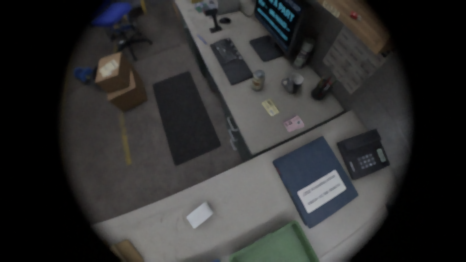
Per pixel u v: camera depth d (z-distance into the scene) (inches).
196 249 22.48
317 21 31.42
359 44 24.95
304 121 33.26
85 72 79.25
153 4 112.37
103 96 79.14
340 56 29.92
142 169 64.23
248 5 50.23
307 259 21.46
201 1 51.67
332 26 28.62
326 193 23.67
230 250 22.46
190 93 78.57
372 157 25.63
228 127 59.84
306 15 25.61
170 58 88.64
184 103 76.32
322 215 22.41
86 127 71.93
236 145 58.46
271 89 36.50
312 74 38.27
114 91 66.09
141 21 104.73
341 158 27.91
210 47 42.03
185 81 81.54
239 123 33.17
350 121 30.85
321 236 22.91
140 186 61.46
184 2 51.74
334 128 30.28
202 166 64.83
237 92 36.23
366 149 26.47
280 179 26.68
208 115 73.93
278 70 38.73
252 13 48.28
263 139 31.76
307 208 22.89
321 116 33.71
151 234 23.18
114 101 66.61
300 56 35.64
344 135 29.68
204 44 42.53
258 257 21.88
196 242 22.90
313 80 37.54
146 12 109.37
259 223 24.02
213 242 22.93
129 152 67.08
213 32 44.27
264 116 33.78
